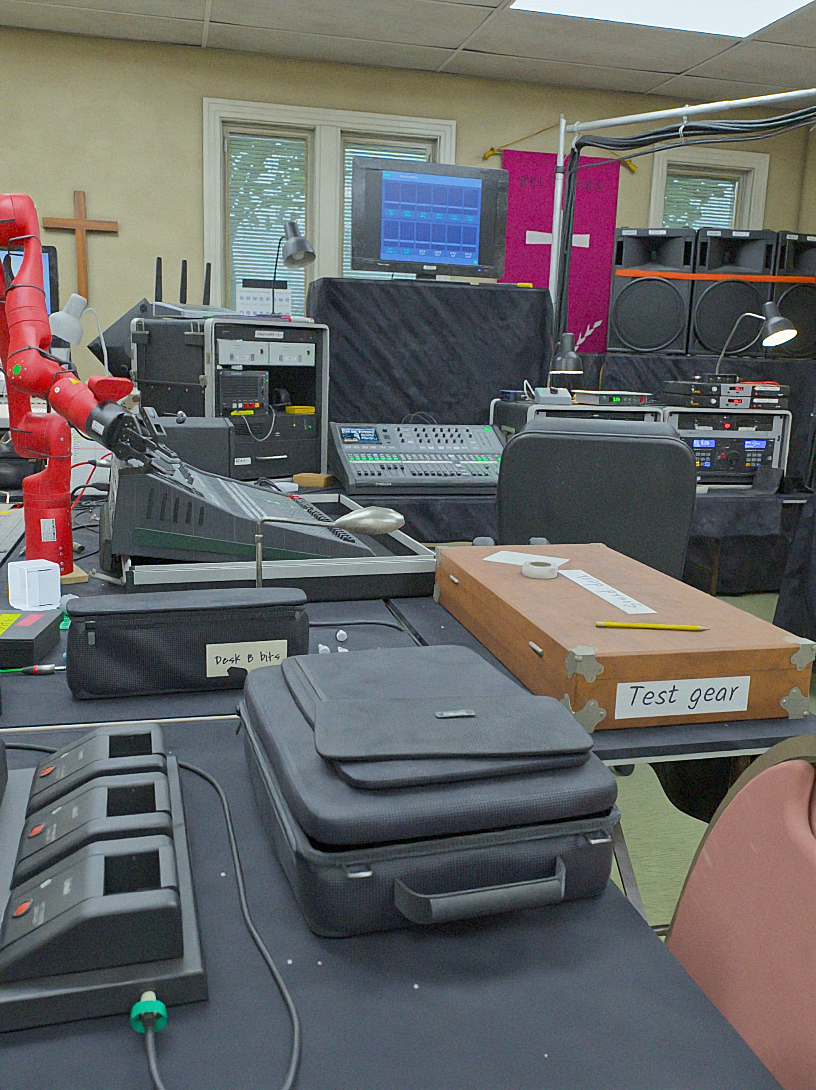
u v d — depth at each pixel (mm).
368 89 5029
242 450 3371
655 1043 702
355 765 831
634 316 4910
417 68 5026
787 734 1290
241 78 4871
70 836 831
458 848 814
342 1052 682
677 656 1281
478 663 1112
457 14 4202
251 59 4865
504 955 798
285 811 860
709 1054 692
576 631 1351
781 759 876
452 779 826
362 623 1711
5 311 1697
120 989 704
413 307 3931
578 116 5323
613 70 4944
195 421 2791
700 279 4775
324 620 1757
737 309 4845
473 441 3682
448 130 5153
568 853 843
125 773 953
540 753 857
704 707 1307
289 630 1385
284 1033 699
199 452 2672
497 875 828
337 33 4504
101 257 4883
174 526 1814
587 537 2691
